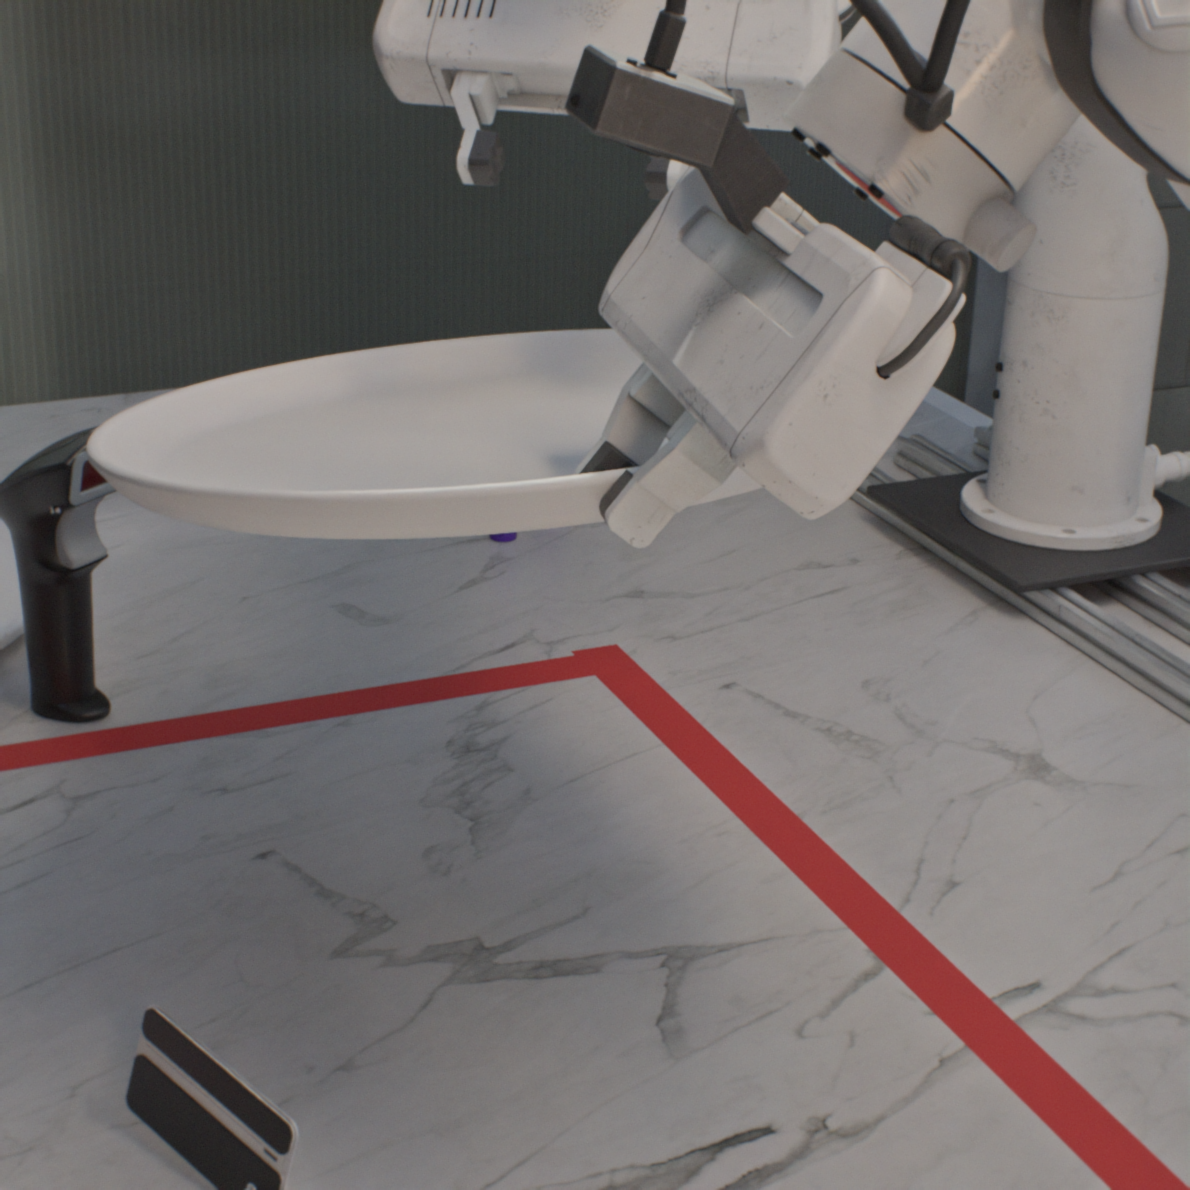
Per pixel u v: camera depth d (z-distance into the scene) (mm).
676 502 747
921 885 1077
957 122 712
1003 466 1427
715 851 1102
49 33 2112
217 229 2243
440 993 982
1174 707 1255
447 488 755
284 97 2221
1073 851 1111
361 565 1423
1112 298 1358
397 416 969
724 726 1228
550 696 1256
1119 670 1297
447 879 1071
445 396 1006
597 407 954
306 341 2290
